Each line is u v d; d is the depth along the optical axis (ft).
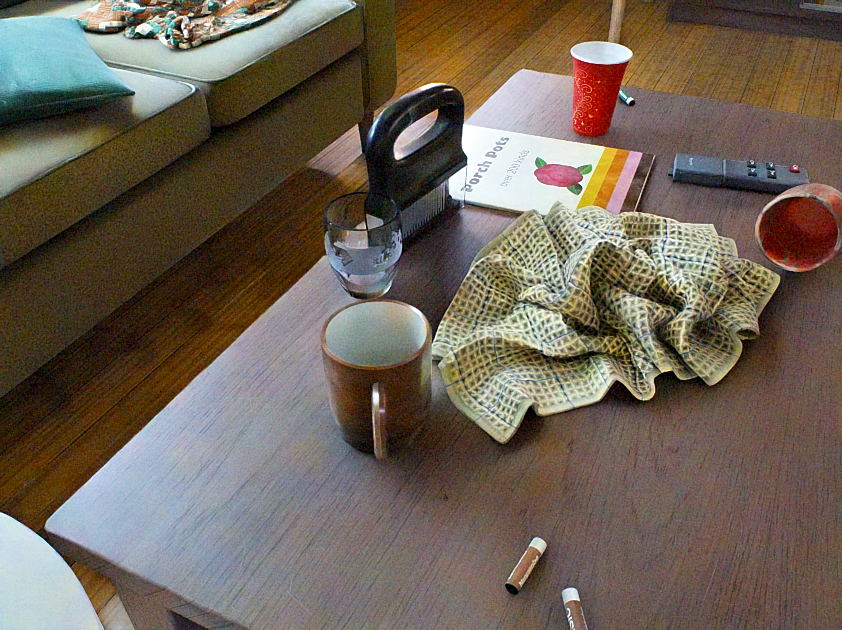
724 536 1.768
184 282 4.999
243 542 1.767
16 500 3.619
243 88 4.309
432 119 6.975
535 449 1.982
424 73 7.865
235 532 1.789
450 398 2.108
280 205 5.772
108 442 3.903
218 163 4.439
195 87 4.104
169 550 1.752
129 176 3.708
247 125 4.631
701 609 1.625
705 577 1.685
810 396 2.126
